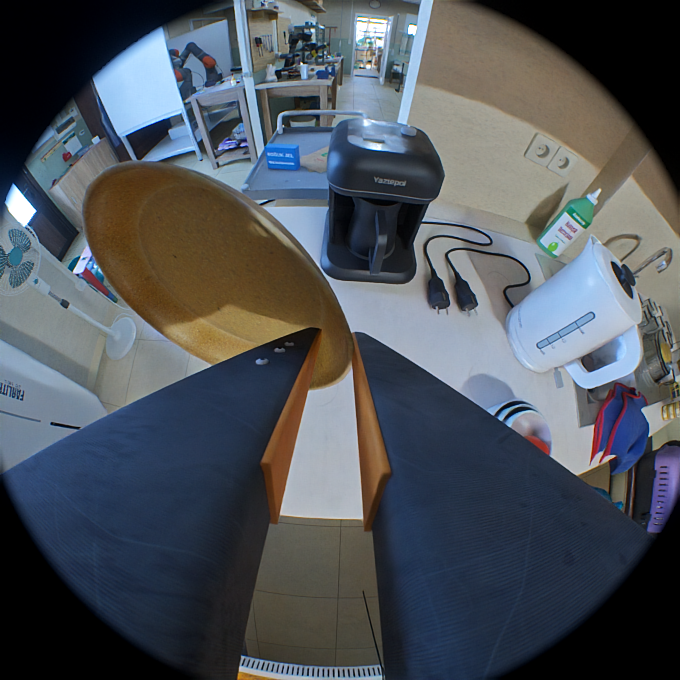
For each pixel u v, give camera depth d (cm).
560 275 28.9
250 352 6.2
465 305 41.5
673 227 22.4
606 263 20.2
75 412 82.5
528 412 29.1
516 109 27.2
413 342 41.3
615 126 16.4
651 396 39.3
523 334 37.6
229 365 5.1
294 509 30.9
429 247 49.5
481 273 48.1
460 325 43.0
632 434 30.1
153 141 209.5
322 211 51.7
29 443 45.5
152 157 186.1
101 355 123.7
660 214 23.1
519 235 55.0
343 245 44.3
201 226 7.7
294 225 49.7
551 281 31.2
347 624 78.2
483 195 52.4
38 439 52.2
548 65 13.8
